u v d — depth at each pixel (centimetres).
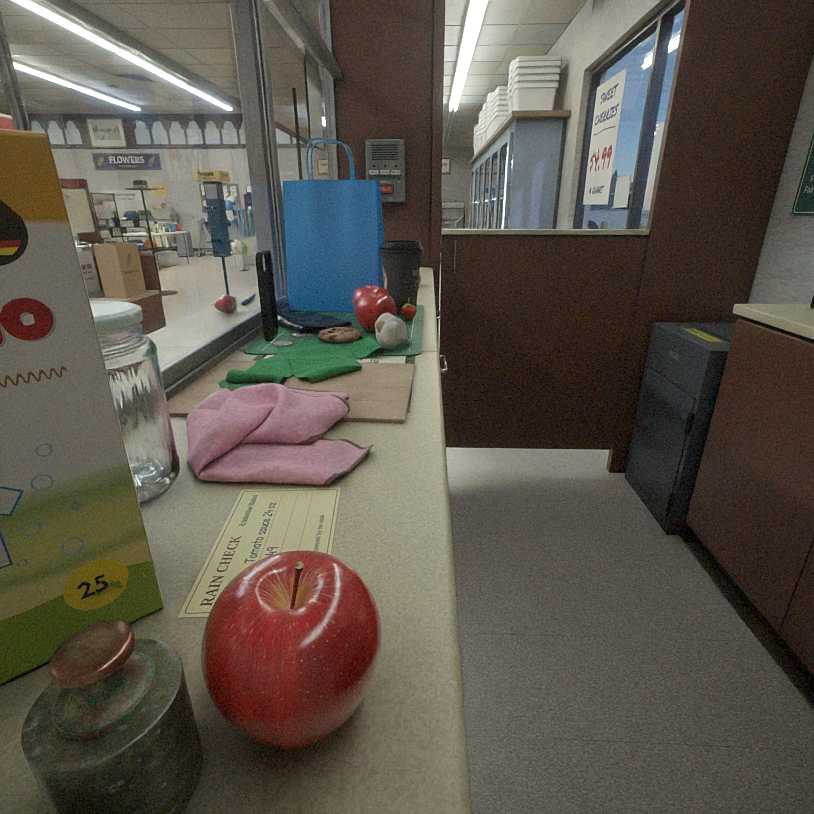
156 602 28.3
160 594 28.3
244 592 20.5
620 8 340.7
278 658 18.3
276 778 20.2
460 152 1367.2
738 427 147.6
